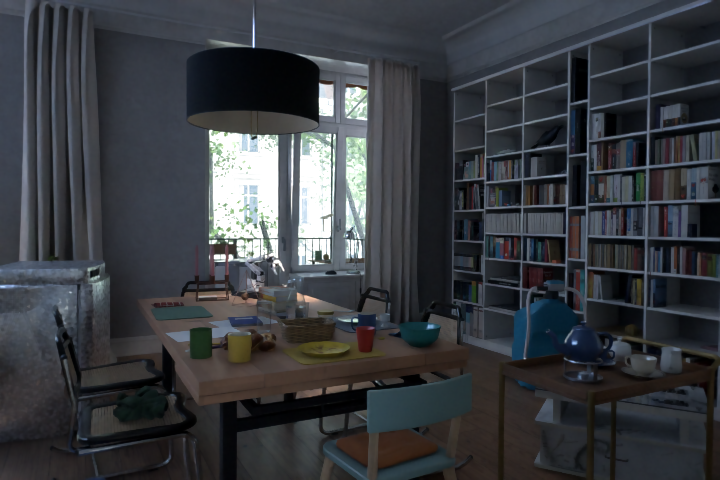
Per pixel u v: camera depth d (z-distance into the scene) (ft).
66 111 15.336
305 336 7.236
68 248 15.371
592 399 5.462
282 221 20.014
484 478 8.612
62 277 10.066
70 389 6.268
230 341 6.156
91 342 10.270
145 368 9.410
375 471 4.683
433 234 21.539
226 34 17.575
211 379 5.512
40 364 9.944
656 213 12.440
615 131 13.790
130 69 16.271
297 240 20.230
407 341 7.019
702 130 12.160
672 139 12.100
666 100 12.784
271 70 8.475
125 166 16.266
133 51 16.298
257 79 8.408
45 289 9.942
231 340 6.147
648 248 12.596
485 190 17.572
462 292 18.706
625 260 13.135
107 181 16.048
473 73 20.218
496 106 17.334
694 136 11.686
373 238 19.544
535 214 15.696
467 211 18.401
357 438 5.377
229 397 5.602
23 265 10.750
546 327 13.058
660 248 12.561
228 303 10.721
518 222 16.299
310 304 10.661
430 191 21.426
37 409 9.946
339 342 6.884
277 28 18.286
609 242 14.457
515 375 6.420
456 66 21.124
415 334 6.899
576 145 14.433
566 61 15.460
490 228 17.415
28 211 14.519
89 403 10.251
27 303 9.858
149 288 16.657
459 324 9.033
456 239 18.987
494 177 17.244
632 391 5.759
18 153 14.997
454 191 19.063
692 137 11.691
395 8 17.671
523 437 10.283
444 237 21.792
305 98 8.909
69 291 10.065
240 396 5.655
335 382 6.163
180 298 11.383
